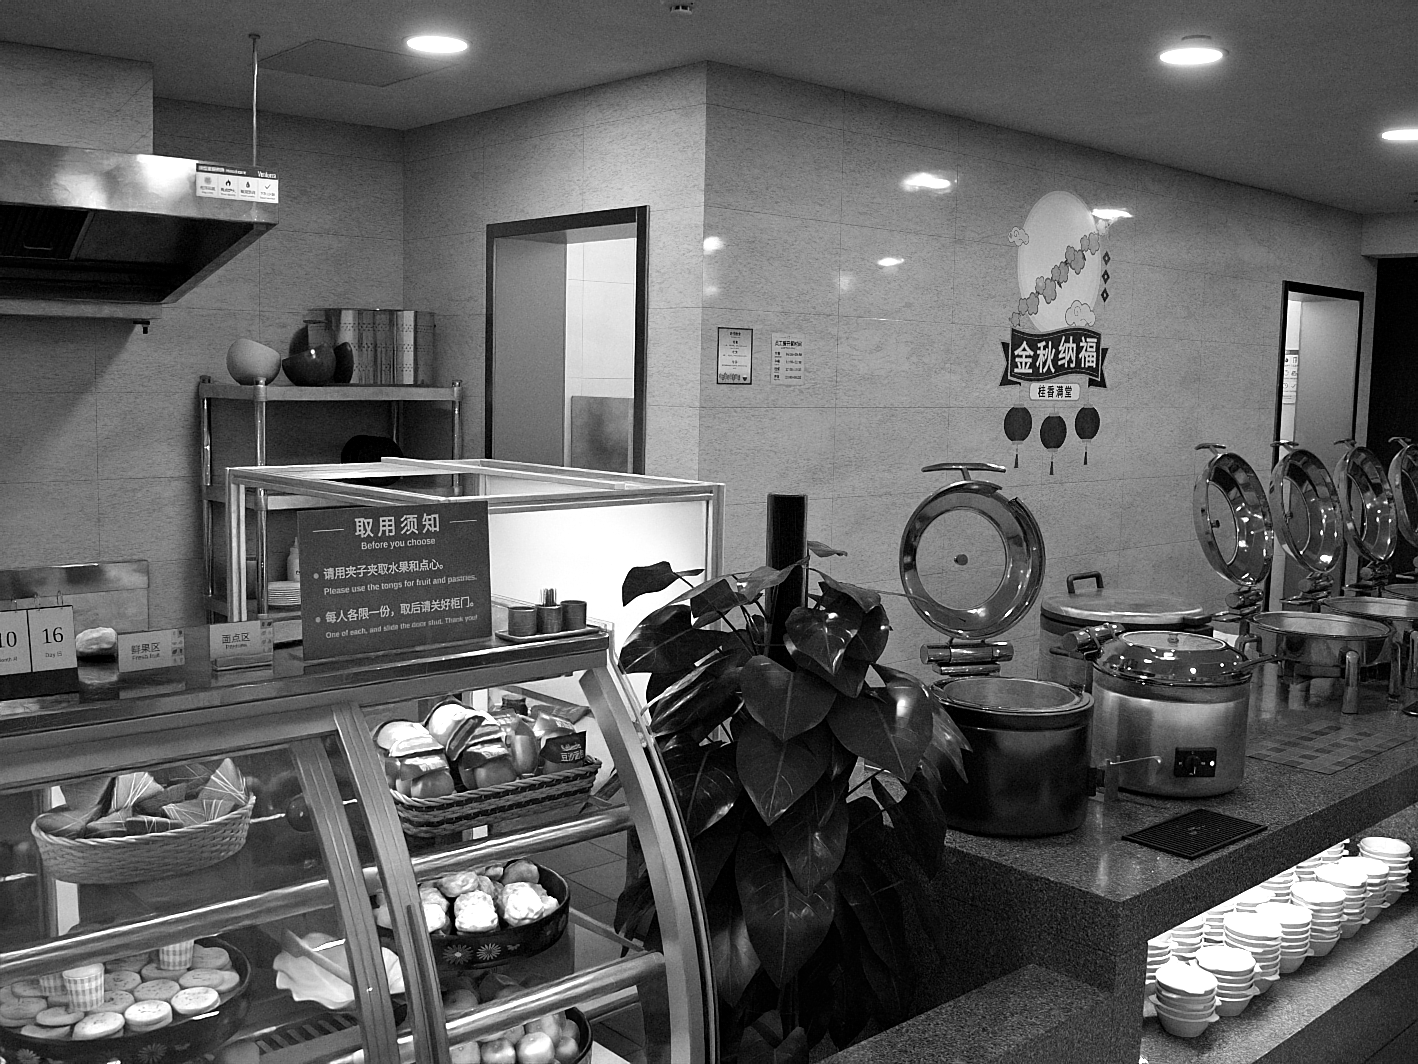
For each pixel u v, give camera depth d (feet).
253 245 16.402
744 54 13.022
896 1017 8.290
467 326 16.710
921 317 15.770
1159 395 19.411
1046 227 17.225
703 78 13.335
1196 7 10.866
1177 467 19.934
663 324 13.987
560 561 13.614
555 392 16.917
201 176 12.170
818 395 14.759
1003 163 16.524
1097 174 17.878
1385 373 28.909
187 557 16.234
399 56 13.291
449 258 16.931
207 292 16.085
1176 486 19.966
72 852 5.857
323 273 17.041
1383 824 12.855
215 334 16.200
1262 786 10.337
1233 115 15.231
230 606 12.640
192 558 16.276
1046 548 17.884
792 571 8.364
